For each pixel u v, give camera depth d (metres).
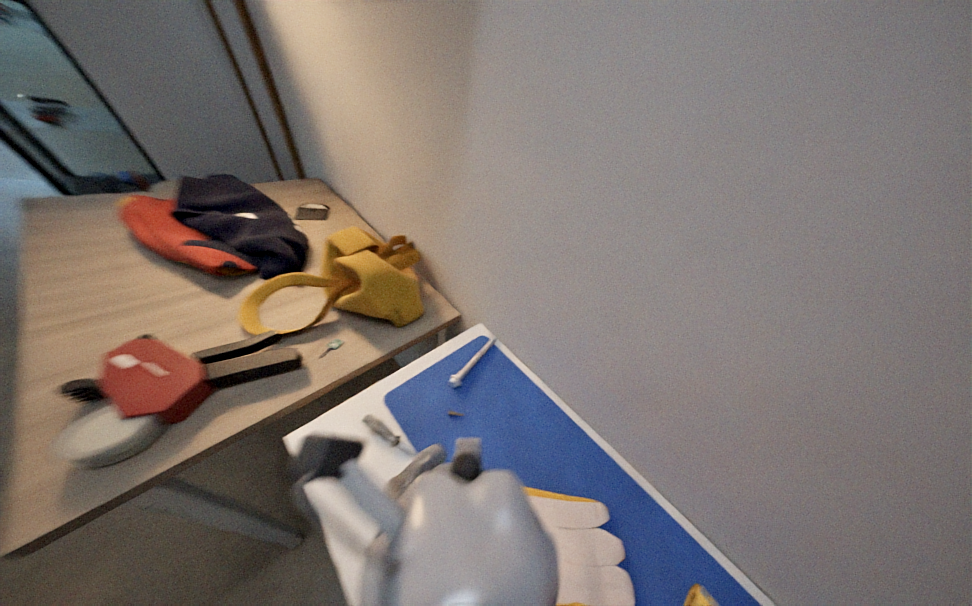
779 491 0.328
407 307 0.611
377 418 0.463
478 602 0.108
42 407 0.432
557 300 0.454
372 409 0.472
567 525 0.390
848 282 0.228
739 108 0.231
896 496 0.264
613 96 0.287
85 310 0.544
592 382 0.471
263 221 0.714
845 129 0.202
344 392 1.277
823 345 0.252
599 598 0.345
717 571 0.398
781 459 0.313
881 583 0.301
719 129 0.243
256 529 0.694
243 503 0.968
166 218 0.711
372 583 0.133
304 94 0.873
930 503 0.252
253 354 0.493
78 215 0.715
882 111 0.192
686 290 0.309
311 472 0.120
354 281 0.629
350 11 0.545
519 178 0.412
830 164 0.211
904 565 0.283
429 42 0.434
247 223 0.704
